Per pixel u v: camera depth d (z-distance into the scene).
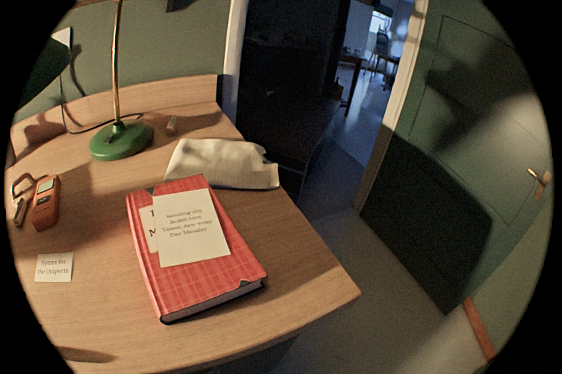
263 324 0.271
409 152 1.303
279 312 0.287
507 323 0.777
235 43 0.680
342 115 3.304
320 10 2.199
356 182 2.123
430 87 1.076
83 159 0.451
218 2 0.574
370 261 1.485
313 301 0.305
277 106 2.003
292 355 0.986
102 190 0.391
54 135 0.510
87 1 0.218
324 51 2.339
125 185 0.413
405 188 1.395
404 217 1.436
